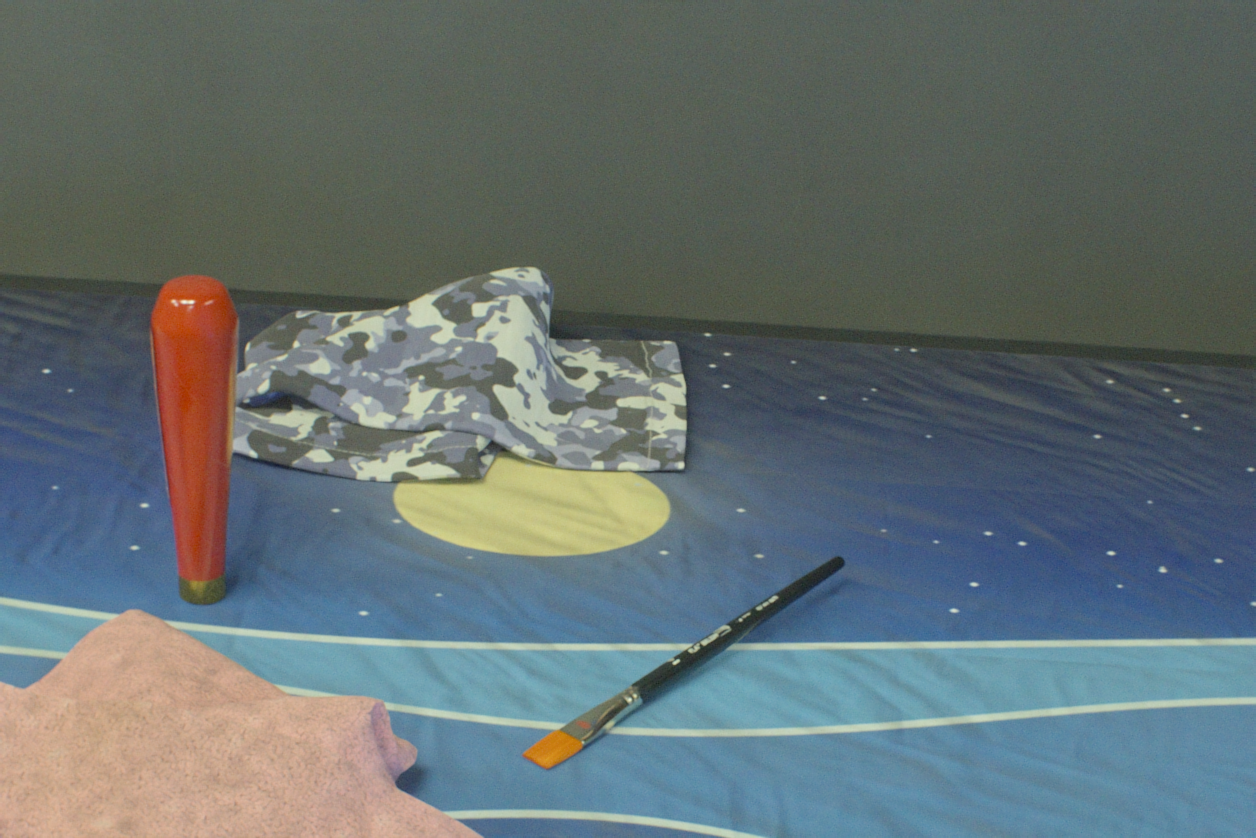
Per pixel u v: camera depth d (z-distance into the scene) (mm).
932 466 1426
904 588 1318
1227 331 1673
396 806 1095
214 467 1232
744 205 1642
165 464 1245
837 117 1615
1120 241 1647
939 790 1174
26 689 1191
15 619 1247
